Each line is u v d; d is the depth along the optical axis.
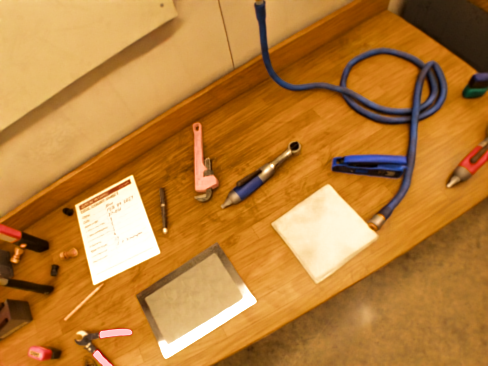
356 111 0.798
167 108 0.879
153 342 0.732
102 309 0.803
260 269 0.725
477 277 1.300
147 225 0.856
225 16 0.717
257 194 0.799
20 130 0.716
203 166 0.852
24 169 0.817
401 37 0.849
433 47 0.807
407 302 1.358
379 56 0.847
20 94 0.622
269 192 0.791
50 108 0.708
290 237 0.725
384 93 0.799
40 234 0.960
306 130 0.827
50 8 0.519
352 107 0.802
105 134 0.852
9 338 0.851
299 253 0.705
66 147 0.825
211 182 0.825
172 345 0.713
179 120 0.909
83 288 0.843
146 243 0.836
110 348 0.757
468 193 0.646
